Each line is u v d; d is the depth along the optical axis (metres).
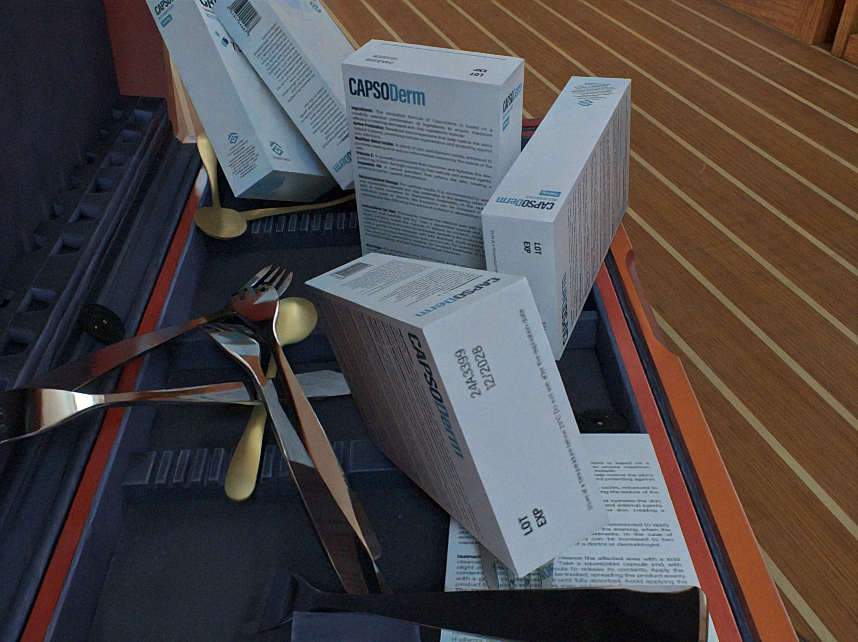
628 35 1.001
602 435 0.345
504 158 0.395
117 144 0.510
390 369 0.271
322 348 0.434
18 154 0.406
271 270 0.512
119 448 0.362
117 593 0.334
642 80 0.893
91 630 0.322
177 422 0.410
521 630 0.227
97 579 0.331
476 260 0.432
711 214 0.673
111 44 0.544
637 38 0.992
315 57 0.503
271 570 0.310
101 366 0.364
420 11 1.099
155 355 0.417
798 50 0.945
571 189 0.366
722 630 0.283
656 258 0.626
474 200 0.408
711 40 0.979
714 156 0.751
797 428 0.484
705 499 0.328
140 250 0.484
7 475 0.331
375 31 1.043
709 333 0.554
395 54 0.396
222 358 0.436
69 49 0.469
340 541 0.325
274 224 0.536
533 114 0.834
